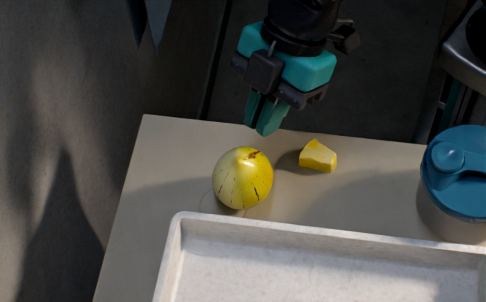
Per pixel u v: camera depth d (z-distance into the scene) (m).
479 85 1.117
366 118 2.076
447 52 1.124
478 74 1.102
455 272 0.871
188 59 1.838
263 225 0.870
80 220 1.177
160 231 0.921
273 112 0.823
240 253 0.897
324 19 0.754
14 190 0.918
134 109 1.414
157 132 0.997
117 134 1.324
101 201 1.274
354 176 0.949
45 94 0.983
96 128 1.206
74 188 1.134
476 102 1.540
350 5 2.293
